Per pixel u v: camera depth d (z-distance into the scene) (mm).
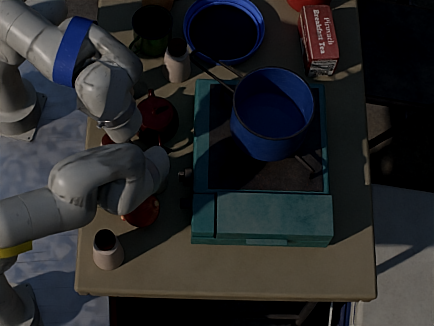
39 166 1877
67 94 1954
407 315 1982
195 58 1783
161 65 1771
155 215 1582
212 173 1595
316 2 1798
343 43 1820
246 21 1824
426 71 2113
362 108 1758
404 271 2027
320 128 1647
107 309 1756
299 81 1534
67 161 1308
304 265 1613
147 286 1579
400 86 2090
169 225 1630
